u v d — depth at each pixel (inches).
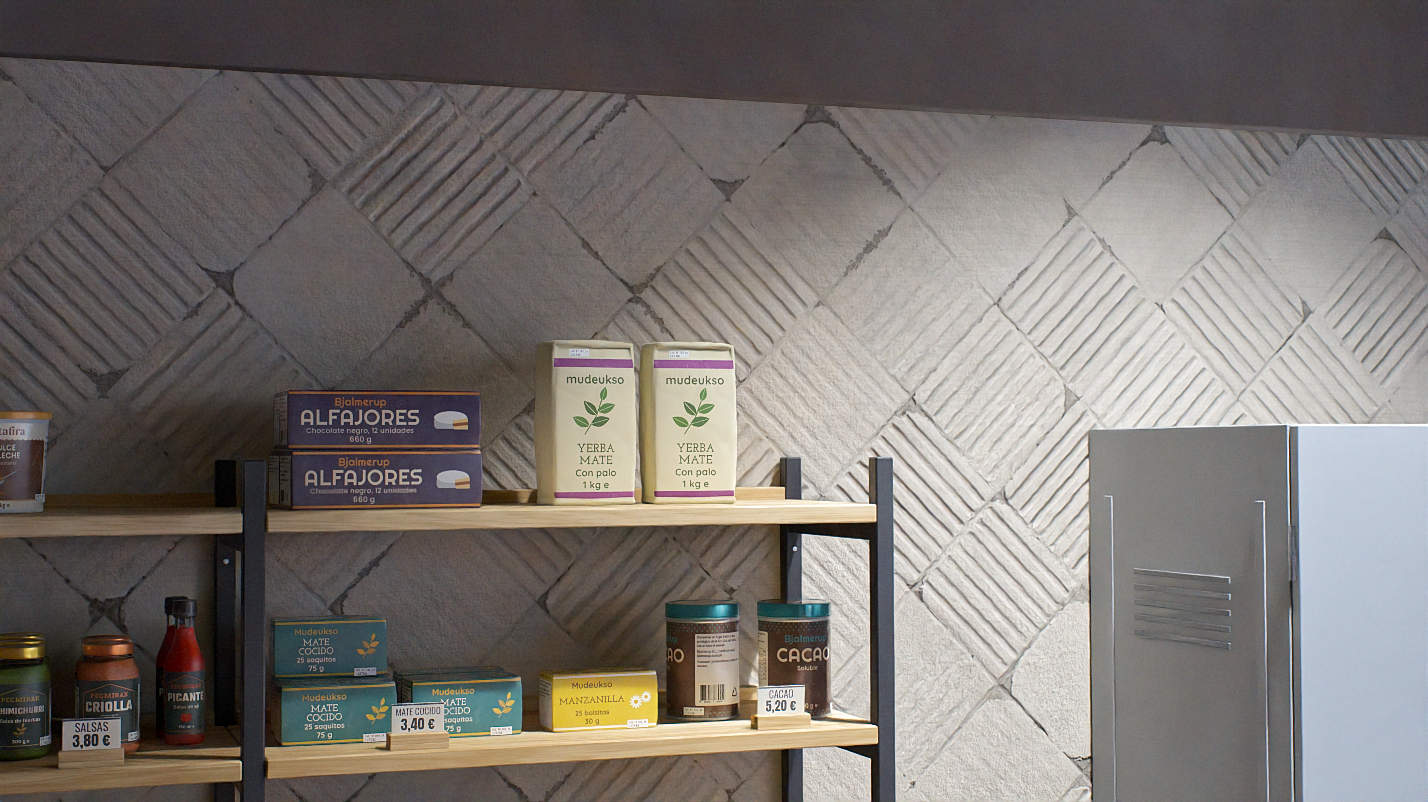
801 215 113.17
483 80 105.83
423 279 105.74
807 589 112.57
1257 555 102.59
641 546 109.34
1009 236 117.61
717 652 101.32
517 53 106.44
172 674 93.38
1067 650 118.03
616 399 100.27
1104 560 117.07
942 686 115.21
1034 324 117.98
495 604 106.49
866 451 114.06
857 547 113.69
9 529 85.64
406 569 104.94
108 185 100.48
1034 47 117.01
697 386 101.70
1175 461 110.02
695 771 109.98
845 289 113.94
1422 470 102.19
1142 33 119.52
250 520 89.22
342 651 96.49
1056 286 118.56
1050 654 117.64
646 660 109.23
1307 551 99.68
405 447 94.55
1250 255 123.21
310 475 92.76
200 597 101.35
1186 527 108.95
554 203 108.30
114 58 99.51
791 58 111.78
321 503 92.92
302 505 92.58
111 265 100.40
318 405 93.31
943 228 116.16
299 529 89.78
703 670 101.12
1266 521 102.04
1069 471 118.46
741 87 110.71
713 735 96.16
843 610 113.27
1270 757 101.59
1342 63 124.32
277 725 93.69
